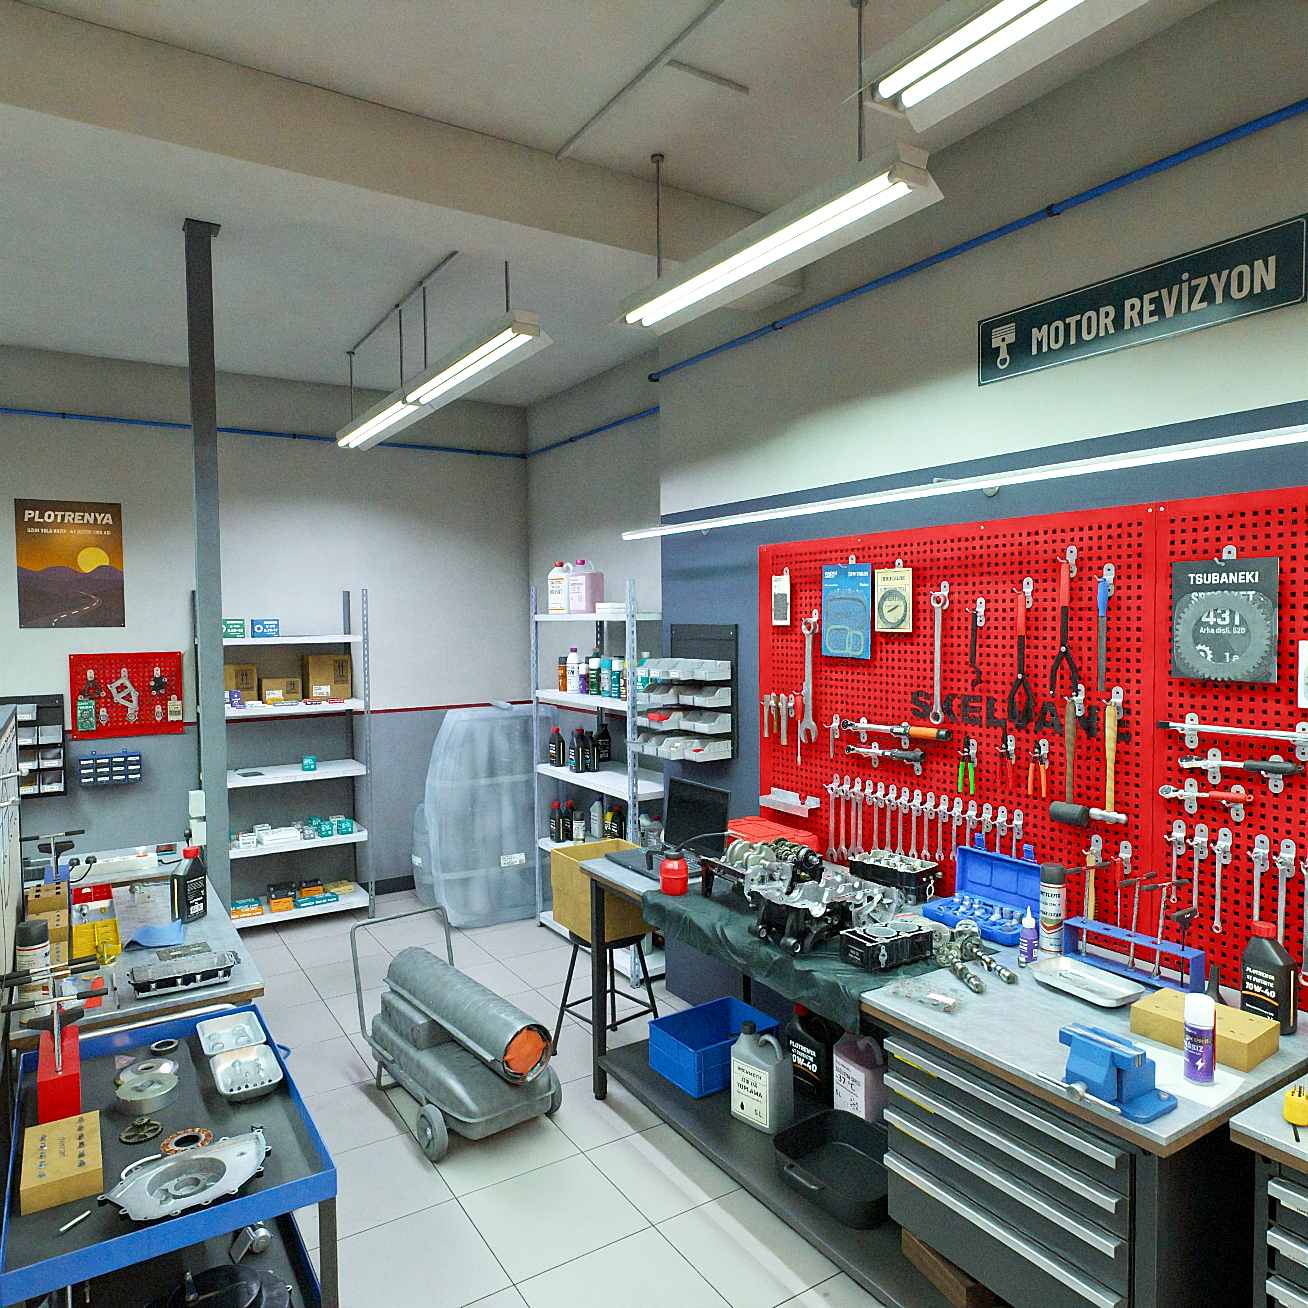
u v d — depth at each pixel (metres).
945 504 2.986
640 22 2.303
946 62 1.706
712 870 2.999
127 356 5.164
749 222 3.372
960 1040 1.996
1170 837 2.371
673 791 3.627
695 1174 3.017
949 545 2.934
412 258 3.800
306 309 4.413
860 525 3.307
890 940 2.389
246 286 4.099
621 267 3.259
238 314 4.474
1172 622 2.321
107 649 5.228
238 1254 1.925
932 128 2.823
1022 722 2.729
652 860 3.138
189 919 2.888
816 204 2.307
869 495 2.920
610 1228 2.755
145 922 2.897
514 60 2.455
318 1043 3.976
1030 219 2.648
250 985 2.399
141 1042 2.191
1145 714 2.416
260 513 5.635
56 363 5.060
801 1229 2.506
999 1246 1.961
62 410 5.081
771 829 3.497
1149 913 2.424
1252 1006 2.052
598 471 5.696
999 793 2.805
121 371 5.224
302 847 5.390
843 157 2.997
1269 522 2.185
